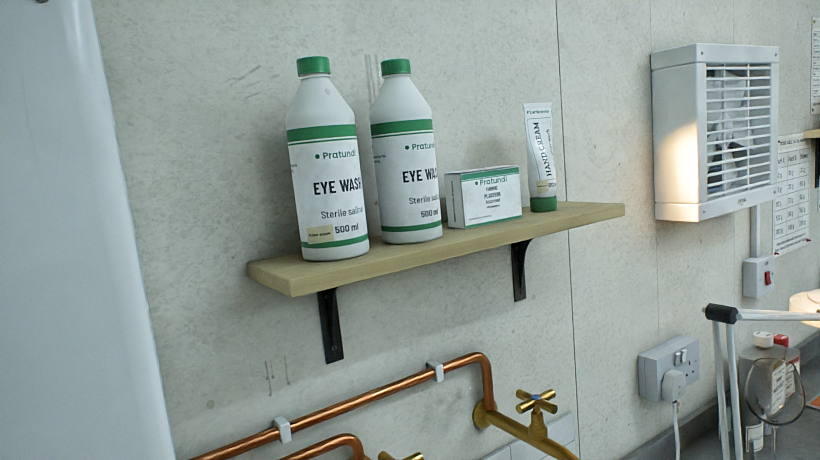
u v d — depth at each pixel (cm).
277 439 61.0
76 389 30.4
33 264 28.8
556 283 88.3
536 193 74.8
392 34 67.4
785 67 127.7
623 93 94.1
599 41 89.5
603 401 98.0
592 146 90.6
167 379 55.8
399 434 72.9
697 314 114.1
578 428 94.7
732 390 72.6
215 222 57.2
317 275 50.1
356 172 55.5
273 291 61.4
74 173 29.6
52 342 29.6
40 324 29.2
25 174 28.3
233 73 57.0
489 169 69.1
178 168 54.7
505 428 76.1
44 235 29.0
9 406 28.8
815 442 109.9
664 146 98.3
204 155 56.0
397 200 59.6
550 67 83.5
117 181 31.2
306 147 53.1
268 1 58.5
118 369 31.5
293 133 53.5
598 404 97.2
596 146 91.2
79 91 29.4
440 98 72.3
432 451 76.4
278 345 62.2
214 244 57.3
